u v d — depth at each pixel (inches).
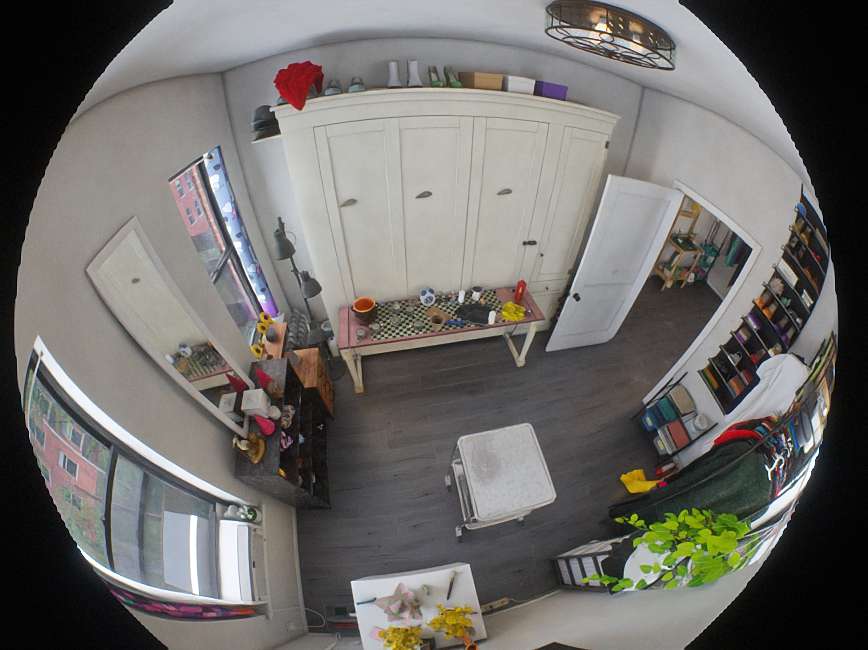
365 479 89.90
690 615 11.81
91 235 21.18
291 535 71.35
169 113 33.84
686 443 76.34
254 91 57.64
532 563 69.09
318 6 22.08
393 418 105.97
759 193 39.76
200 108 44.84
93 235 21.62
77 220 17.55
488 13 29.68
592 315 112.97
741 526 18.45
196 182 63.23
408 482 89.56
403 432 102.16
